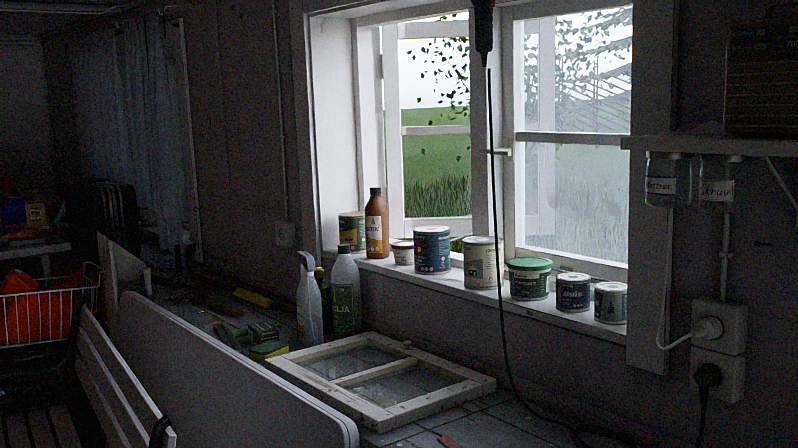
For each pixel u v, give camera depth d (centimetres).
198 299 257.8
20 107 498.8
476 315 181.2
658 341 127.1
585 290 161.2
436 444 149.3
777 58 100.8
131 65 336.9
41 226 317.4
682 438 138.8
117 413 204.7
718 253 128.1
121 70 410.2
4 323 274.1
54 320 283.5
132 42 350.8
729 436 131.0
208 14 282.8
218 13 275.4
